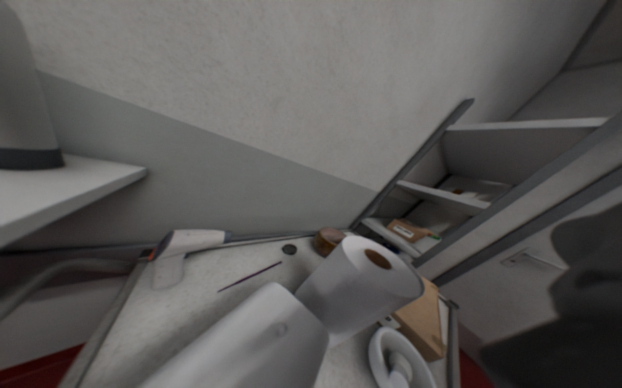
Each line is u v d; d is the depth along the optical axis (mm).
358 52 277
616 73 753
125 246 293
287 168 374
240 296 244
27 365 382
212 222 371
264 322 124
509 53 514
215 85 213
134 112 193
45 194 116
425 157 756
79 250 257
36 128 127
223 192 331
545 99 911
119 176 180
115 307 172
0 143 116
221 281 257
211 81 209
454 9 313
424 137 613
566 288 57
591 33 699
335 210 656
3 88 106
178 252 181
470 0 317
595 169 746
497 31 416
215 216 364
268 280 294
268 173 356
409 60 341
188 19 168
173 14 161
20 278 155
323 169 442
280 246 417
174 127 221
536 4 421
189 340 174
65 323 356
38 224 103
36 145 131
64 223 233
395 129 484
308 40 231
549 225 807
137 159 225
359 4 232
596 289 51
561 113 856
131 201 257
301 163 386
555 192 821
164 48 173
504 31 430
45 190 120
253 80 230
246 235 470
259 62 220
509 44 481
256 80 232
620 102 731
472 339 936
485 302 926
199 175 283
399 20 275
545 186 849
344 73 290
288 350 112
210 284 246
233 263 303
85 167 173
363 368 209
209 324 195
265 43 210
